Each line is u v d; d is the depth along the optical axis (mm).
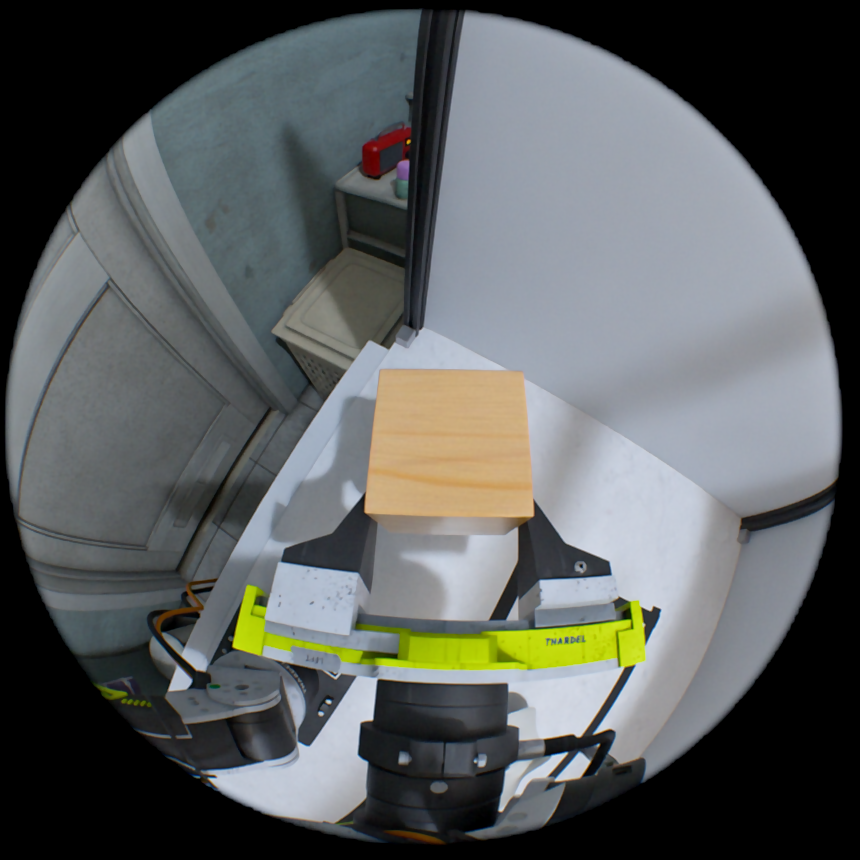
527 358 382
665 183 139
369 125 766
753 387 213
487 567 346
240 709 149
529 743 95
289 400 1276
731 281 161
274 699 173
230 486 1228
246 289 772
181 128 309
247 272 741
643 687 296
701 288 185
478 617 328
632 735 267
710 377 244
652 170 138
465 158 203
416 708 95
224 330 769
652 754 223
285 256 841
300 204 764
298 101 496
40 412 364
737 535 367
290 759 151
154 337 648
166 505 929
